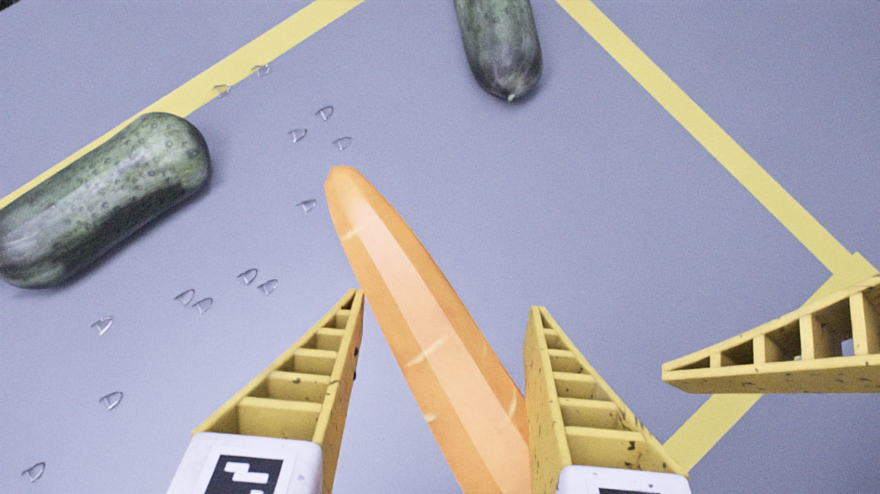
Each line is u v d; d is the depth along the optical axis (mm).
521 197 512
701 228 517
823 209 531
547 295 490
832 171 542
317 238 488
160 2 538
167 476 431
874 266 519
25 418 434
